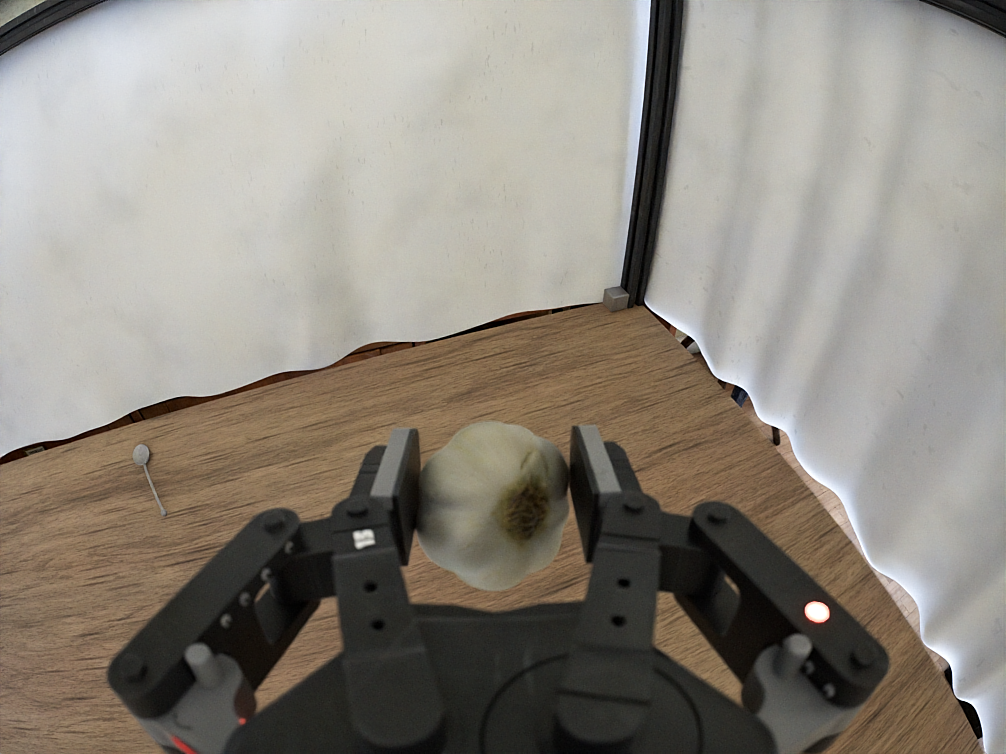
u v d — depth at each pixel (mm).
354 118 519
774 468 563
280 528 104
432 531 134
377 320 715
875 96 331
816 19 351
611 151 643
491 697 69
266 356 669
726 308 631
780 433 1613
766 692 69
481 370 694
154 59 381
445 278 689
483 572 138
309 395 662
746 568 89
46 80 323
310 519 524
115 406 614
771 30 405
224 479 559
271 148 490
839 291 466
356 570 87
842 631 70
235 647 83
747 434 604
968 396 318
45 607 402
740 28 451
